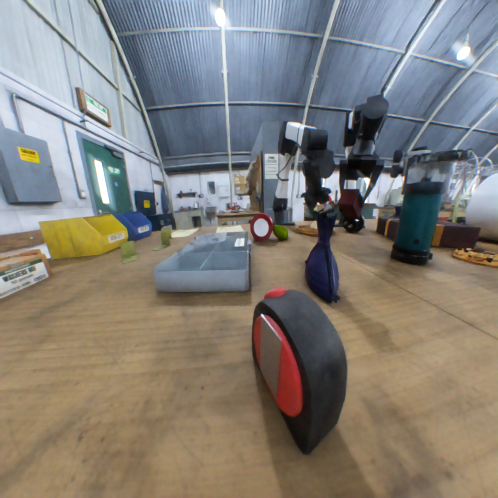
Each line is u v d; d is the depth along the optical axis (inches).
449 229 14.24
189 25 97.68
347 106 150.20
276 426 3.31
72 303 8.28
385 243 17.17
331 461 2.68
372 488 2.30
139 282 10.78
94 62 83.73
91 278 11.70
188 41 104.64
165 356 5.18
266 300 3.78
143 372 4.59
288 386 2.80
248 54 114.97
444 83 131.85
